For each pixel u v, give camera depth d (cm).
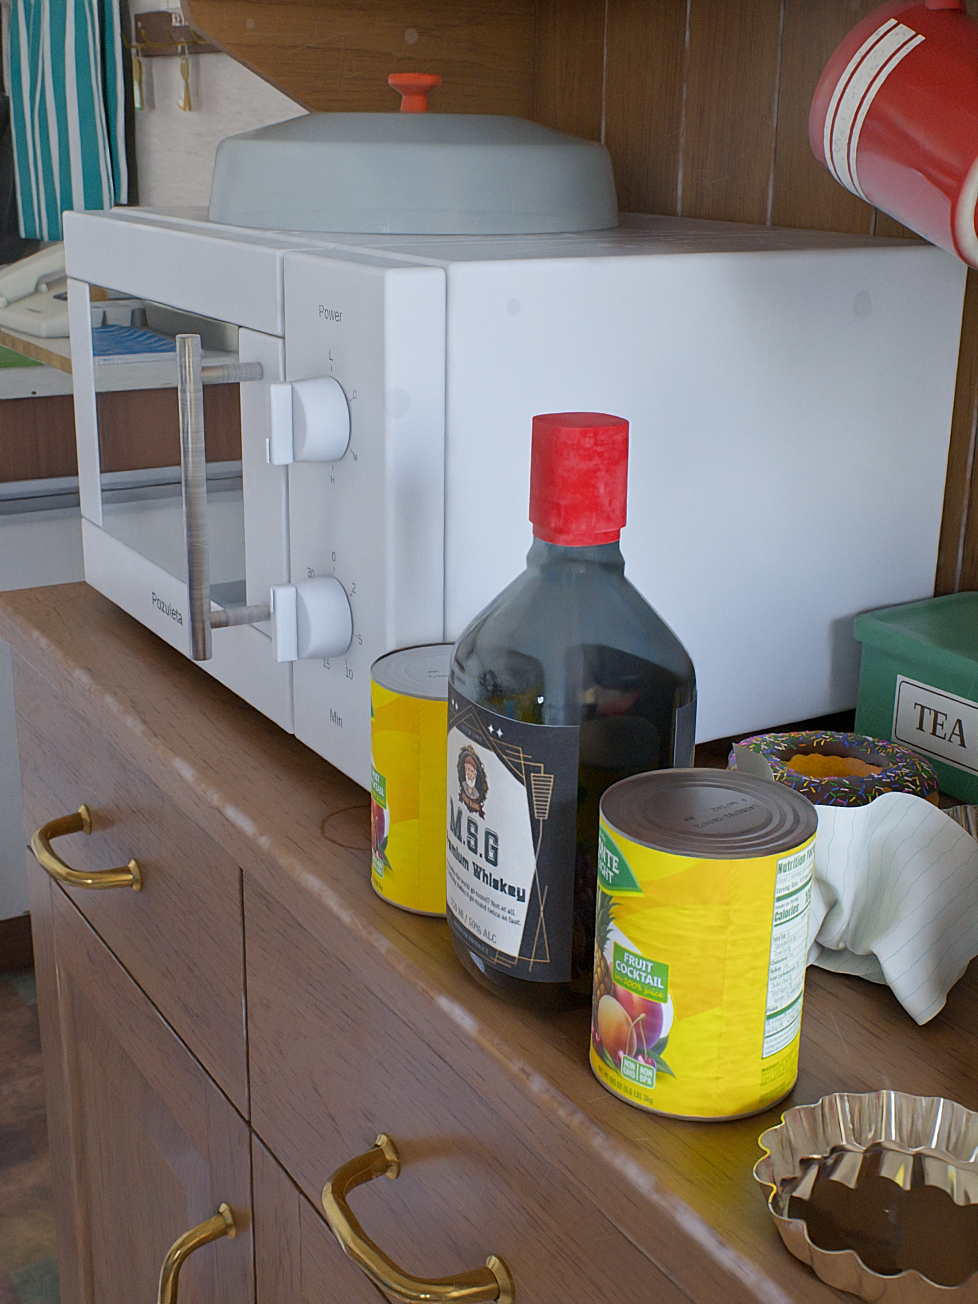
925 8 66.2
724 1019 55.9
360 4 118.1
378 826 72.3
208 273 88.2
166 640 103.0
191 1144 101.8
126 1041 108.3
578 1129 57.2
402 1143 72.5
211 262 87.7
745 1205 52.9
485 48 124.2
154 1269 111.0
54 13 210.9
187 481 83.5
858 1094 55.5
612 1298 58.8
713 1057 56.3
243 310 85.0
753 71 105.7
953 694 83.5
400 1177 73.2
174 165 198.4
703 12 109.0
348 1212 69.2
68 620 112.2
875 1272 49.7
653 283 78.3
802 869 55.7
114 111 203.0
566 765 59.9
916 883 65.1
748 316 81.9
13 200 235.4
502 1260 65.7
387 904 72.6
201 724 93.6
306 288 78.2
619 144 118.9
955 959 65.3
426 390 73.6
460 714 62.9
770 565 87.2
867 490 89.4
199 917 91.7
